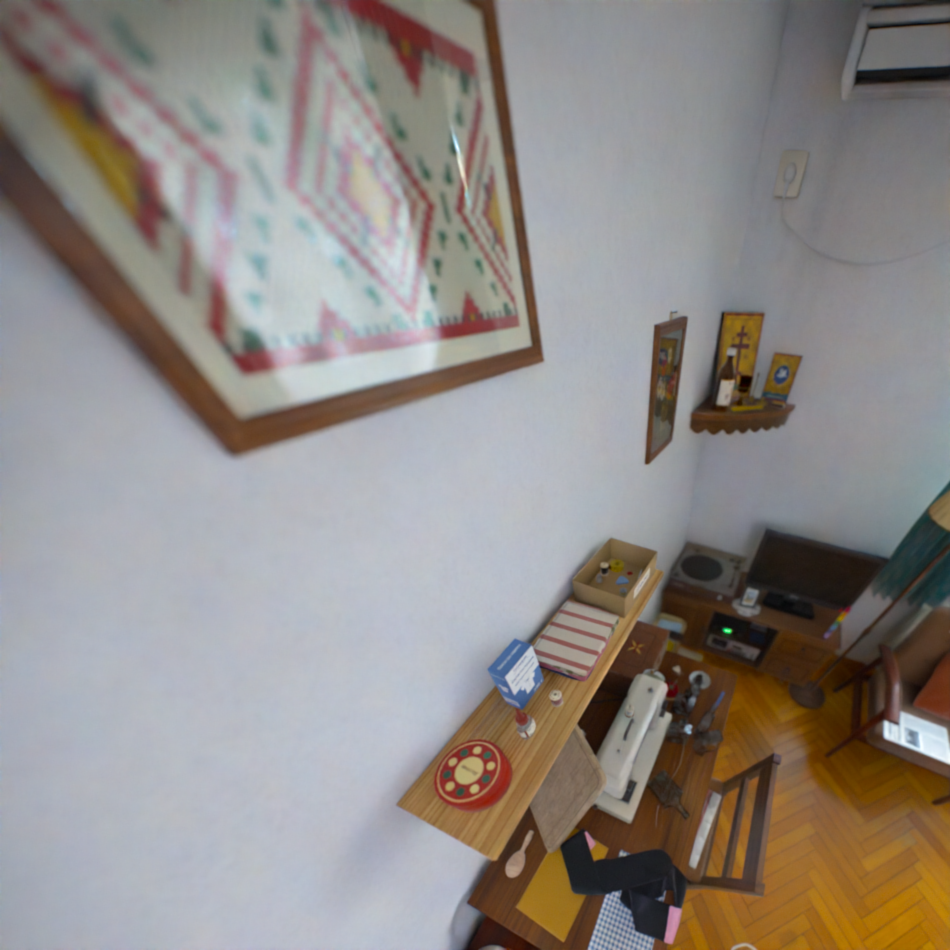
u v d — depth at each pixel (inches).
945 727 63.20
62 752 8.43
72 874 9.27
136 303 7.06
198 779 11.11
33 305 6.38
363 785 17.52
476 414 16.21
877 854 63.35
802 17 33.72
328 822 16.32
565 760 33.61
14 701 7.59
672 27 19.54
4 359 6.31
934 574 58.70
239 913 13.85
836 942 54.80
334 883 17.96
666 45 19.59
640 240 23.78
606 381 25.96
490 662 24.39
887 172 37.99
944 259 40.64
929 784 72.52
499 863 35.63
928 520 54.51
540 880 34.83
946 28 28.92
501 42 11.94
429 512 15.66
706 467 69.75
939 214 38.61
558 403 21.56
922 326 45.05
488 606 22.00
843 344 49.15
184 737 10.44
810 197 41.16
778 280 47.10
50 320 6.57
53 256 6.33
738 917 56.31
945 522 44.66
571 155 16.19
